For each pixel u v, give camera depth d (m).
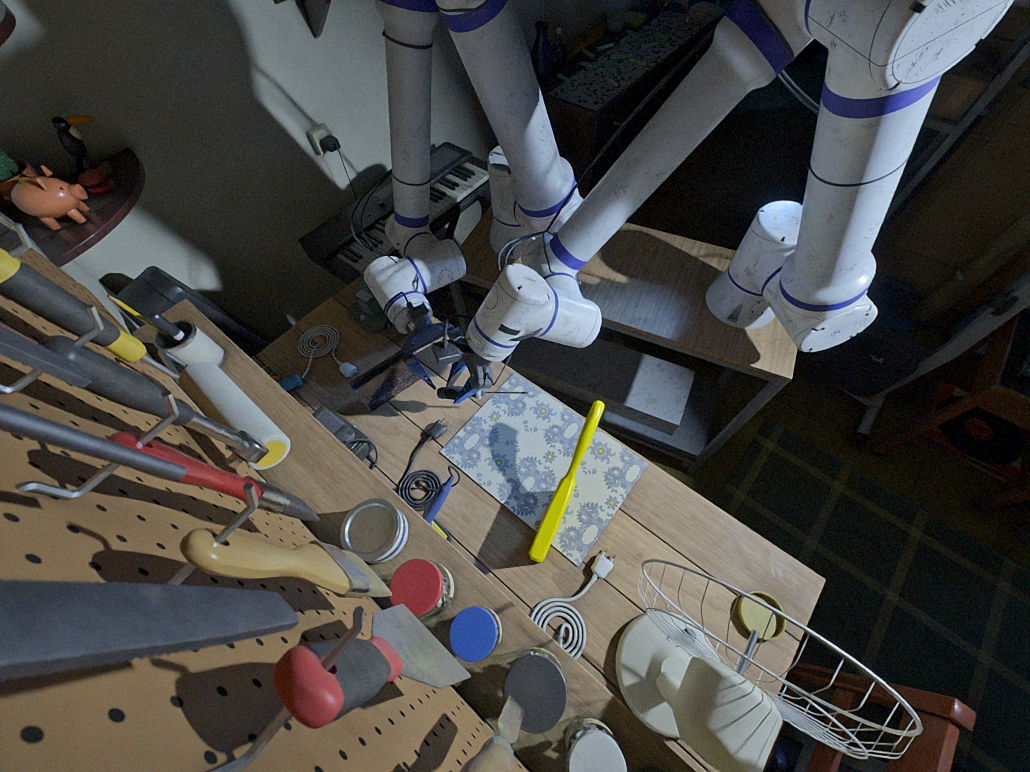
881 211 0.635
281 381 1.035
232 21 1.073
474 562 0.828
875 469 1.759
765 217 0.966
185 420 0.323
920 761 0.680
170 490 0.305
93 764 0.116
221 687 0.178
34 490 0.189
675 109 0.615
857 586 1.539
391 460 0.947
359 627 0.165
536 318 0.727
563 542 0.836
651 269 1.286
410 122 0.827
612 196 0.709
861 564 1.575
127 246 1.153
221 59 1.096
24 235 0.297
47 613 0.080
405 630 0.290
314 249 1.410
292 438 0.710
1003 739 1.306
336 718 0.158
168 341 0.752
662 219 2.622
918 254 2.112
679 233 2.550
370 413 1.012
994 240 1.758
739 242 2.486
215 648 0.196
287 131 1.312
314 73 1.284
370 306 1.100
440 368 1.069
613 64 2.024
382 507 0.593
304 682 0.152
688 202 2.694
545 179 0.938
